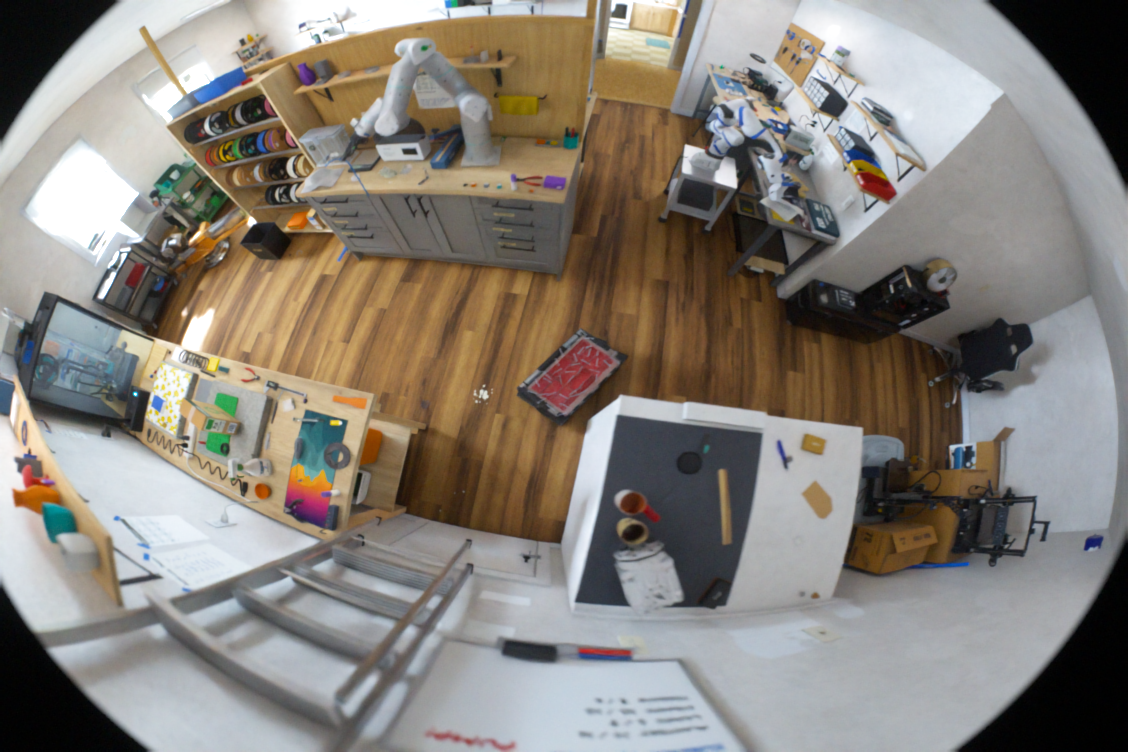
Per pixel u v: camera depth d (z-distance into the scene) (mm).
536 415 2024
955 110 479
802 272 2018
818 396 2078
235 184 1701
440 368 2103
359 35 849
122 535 384
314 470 1139
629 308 2250
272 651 345
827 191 1678
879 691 235
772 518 1005
